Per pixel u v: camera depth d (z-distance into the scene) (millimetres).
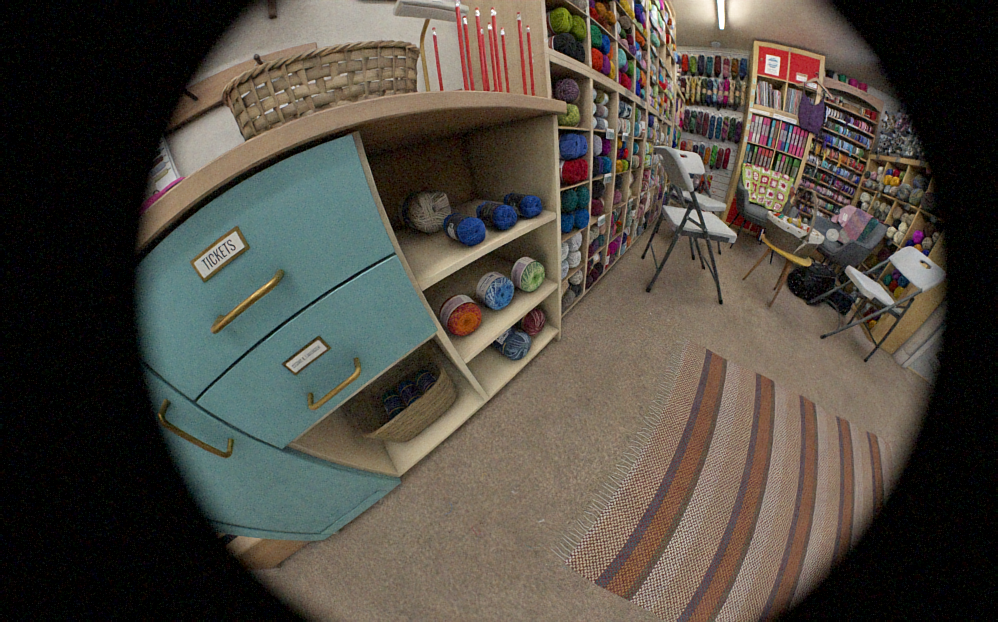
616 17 415
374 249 232
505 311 628
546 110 339
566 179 643
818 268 780
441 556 282
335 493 232
